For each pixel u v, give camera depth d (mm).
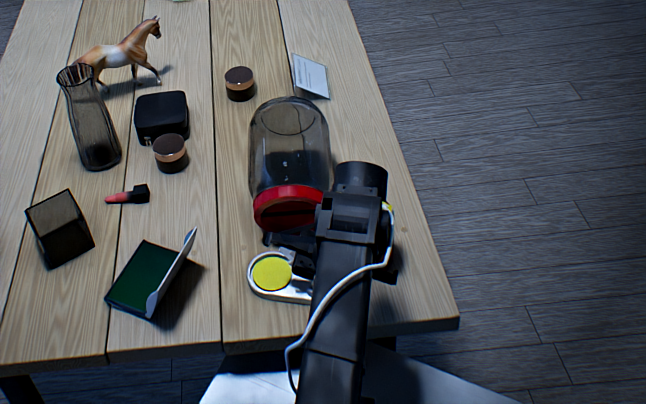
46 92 1488
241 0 1695
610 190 1983
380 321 951
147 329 988
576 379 1565
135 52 1383
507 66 2491
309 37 1528
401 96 2433
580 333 1651
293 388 656
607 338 1632
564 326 1670
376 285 998
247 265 1056
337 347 591
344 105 1327
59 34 1675
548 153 2128
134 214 1170
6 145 1361
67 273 1087
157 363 1729
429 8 2860
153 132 1284
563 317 1689
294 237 828
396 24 2797
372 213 679
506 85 2409
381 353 995
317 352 591
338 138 1255
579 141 2151
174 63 1514
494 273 1813
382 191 774
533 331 1670
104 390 1689
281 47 1511
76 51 1605
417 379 958
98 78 1424
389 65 2585
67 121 1398
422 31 2734
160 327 988
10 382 1260
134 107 1406
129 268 1065
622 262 1790
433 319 945
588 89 2338
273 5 1657
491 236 1908
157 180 1228
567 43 2554
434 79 2485
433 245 1041
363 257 651
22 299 1058
